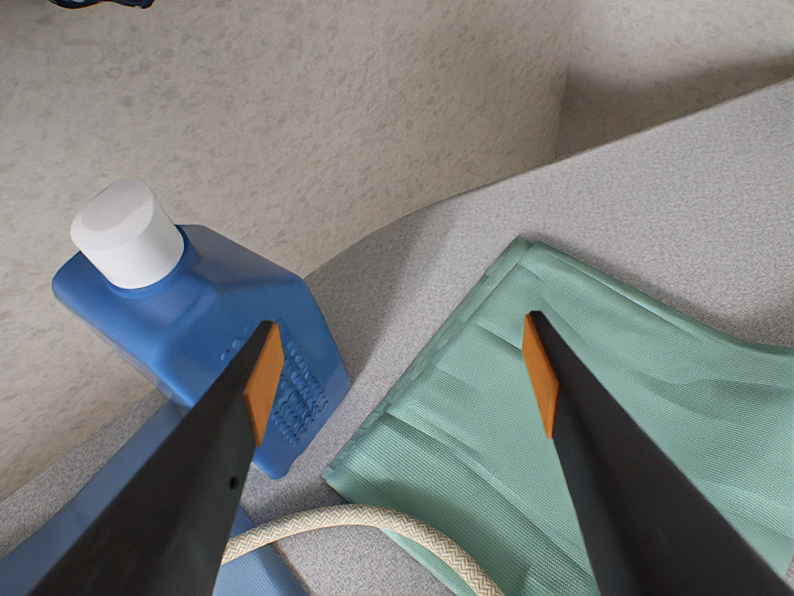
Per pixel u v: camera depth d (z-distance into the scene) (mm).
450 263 360
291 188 486
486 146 652
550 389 125
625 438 104
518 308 328
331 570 266
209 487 103
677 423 277
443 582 254
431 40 492
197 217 437
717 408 274
